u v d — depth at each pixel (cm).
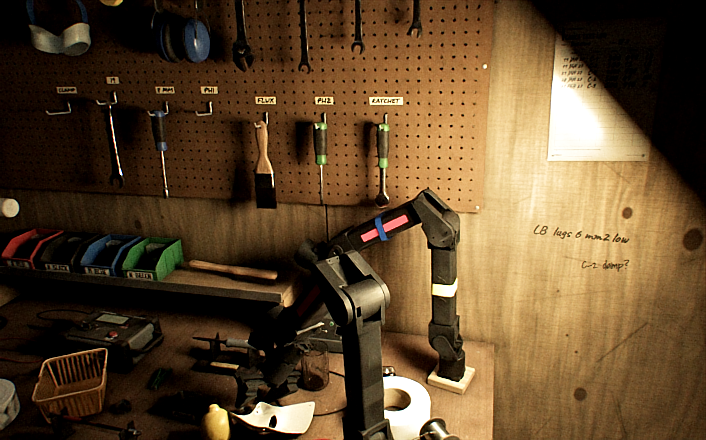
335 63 125.2
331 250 123.6
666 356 131.7
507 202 128.4
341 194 136.2
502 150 124.5
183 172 145.6
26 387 129.8
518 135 122.4
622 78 112.9
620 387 137.5
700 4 105.3
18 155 157.7
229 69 132.2
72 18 138.0
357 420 90.2
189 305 163.6
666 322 128.8
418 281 141.5
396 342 143.4
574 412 143.3
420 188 130.5
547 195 125.4
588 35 111.7
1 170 161.2
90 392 115.3
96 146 149.7
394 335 146.7
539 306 135.4
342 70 125.5
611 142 117.7
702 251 121.1
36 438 113.2
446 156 126.2
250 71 131.0
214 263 146.3
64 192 160.7
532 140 122.0
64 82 145.2
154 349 143.7
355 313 82.4
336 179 135.1
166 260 147.5
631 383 136.4
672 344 130.3
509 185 126.8
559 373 140.5
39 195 163.5
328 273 85.4
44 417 115.1
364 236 120.5
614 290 129.2
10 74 148.9
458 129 123.3
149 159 146.9
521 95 119.3
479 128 122.1
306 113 133.2
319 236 144.2
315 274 87.0
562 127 119.2
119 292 168.9
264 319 113.4
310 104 130.1
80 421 108.1
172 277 147.5
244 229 149.4
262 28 126.6
